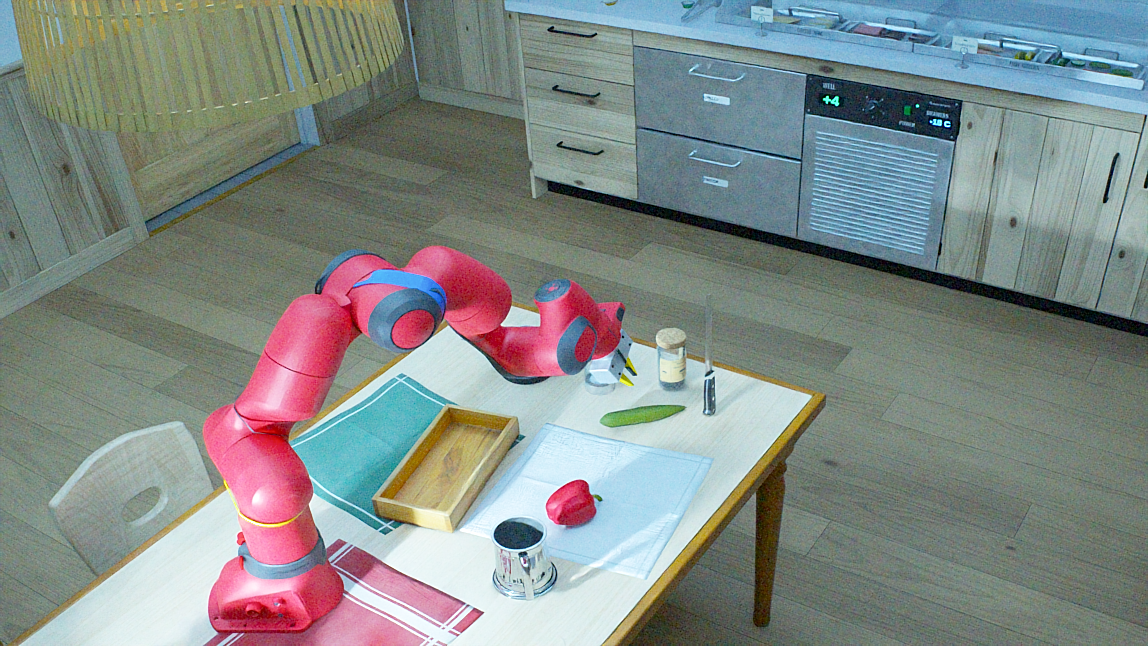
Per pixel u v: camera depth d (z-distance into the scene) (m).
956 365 3.593
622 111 4.190
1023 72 3.345
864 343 3.718
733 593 2.849
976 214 3.662
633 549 1.995
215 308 4.099
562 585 1.933
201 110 1.159
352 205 4.717
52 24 1.134
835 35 3.611
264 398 1.660
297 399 1.661
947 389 3.493
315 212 4.683
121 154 4.331
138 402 3.644
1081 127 3.313
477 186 4.802
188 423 3.539
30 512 3.222
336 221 4.607
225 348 3.879
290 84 5.079
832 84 3.673
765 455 2.187
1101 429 3.296
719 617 2.786
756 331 3.806
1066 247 3.564
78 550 2.108
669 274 4.135
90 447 3.461
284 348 1.638
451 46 5.343
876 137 3.698
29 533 3.148
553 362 1.962
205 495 2.314
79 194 4.232
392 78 5.464
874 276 4.057
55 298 4.219
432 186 4.824
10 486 3.322
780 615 2.781
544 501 2.110
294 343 1.633
